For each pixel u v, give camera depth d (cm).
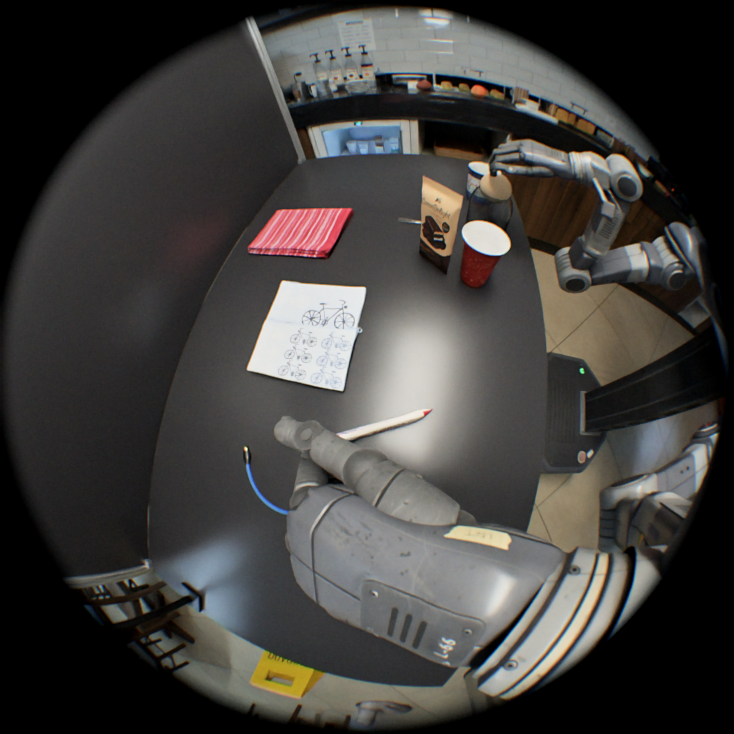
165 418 41.6
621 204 16.0
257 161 50.0
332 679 53.9
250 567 29.6
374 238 47.5
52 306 13.5
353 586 5.6
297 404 38.1
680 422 60.7
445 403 34.7
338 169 61.9
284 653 21.5
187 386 43.0
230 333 45.2
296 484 9.5
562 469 64.5
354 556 5.9
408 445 33.6
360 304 41.4
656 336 86.9
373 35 38.8
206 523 33.1
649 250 19.9
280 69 65.3
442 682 14.6
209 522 33.1
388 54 53.8
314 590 6.7
